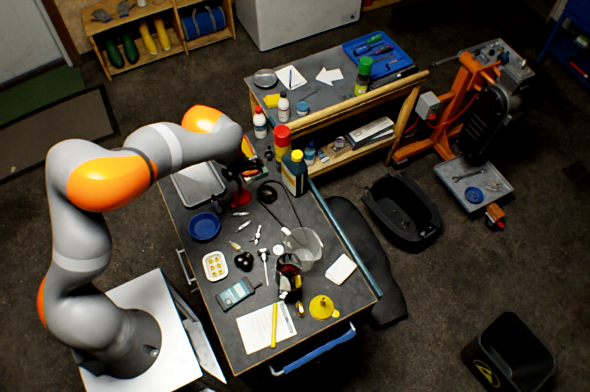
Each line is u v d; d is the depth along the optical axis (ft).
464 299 7.407
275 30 10.216
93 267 3.029
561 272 7.652
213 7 10.533
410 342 7.021
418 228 8.048
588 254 7.835
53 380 6.597
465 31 11.305
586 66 9.793
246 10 10.251
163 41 10.404
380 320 6.903
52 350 6.866
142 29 10.093
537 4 12.273
